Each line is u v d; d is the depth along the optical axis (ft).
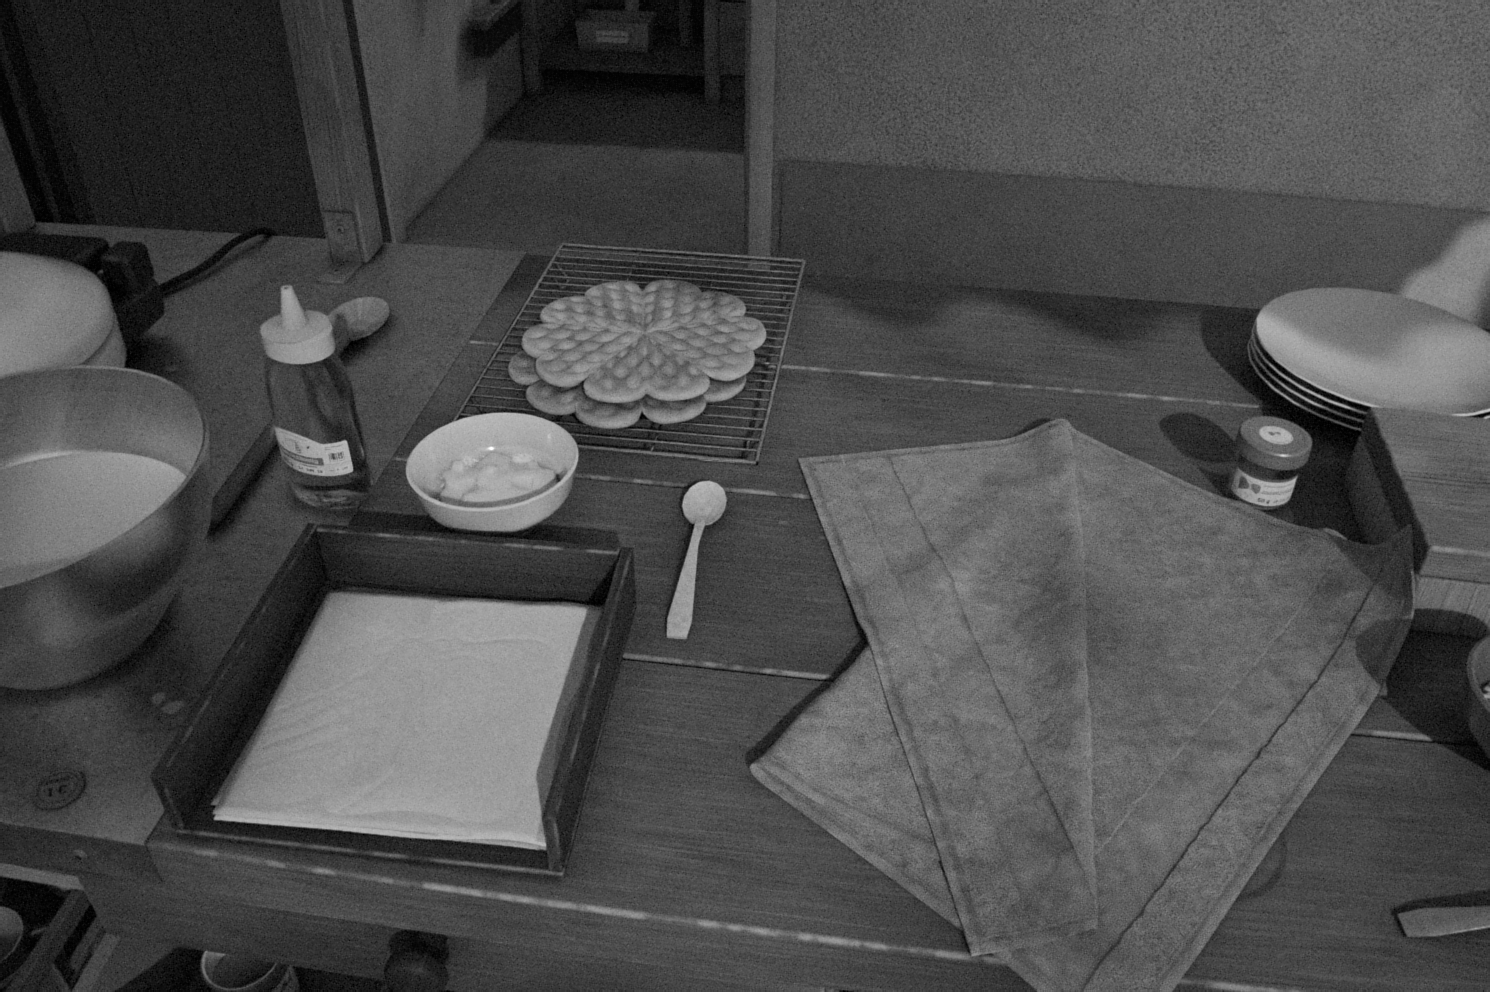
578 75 13.921
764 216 8.944
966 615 2.292
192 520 2.060
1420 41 7.595
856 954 1.768
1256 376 3.041
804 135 8.584
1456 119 7.842
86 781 1.969
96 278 2.855
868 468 2.696
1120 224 8.595
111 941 3.371
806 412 2.889
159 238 3.648
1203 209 8.439
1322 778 2.000
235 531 2.505
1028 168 8.488
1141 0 7.719
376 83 9.506
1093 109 8.178
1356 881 1.835
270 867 1.860
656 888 1.827
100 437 2.361
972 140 8.430
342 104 3.241
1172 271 8.744
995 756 2.016
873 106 8.390
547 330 2.909
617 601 2.130
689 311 3.007
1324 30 7.651
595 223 10.633
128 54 6.406
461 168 11.647
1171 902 1.799
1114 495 2.622
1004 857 1.853
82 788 1.953
